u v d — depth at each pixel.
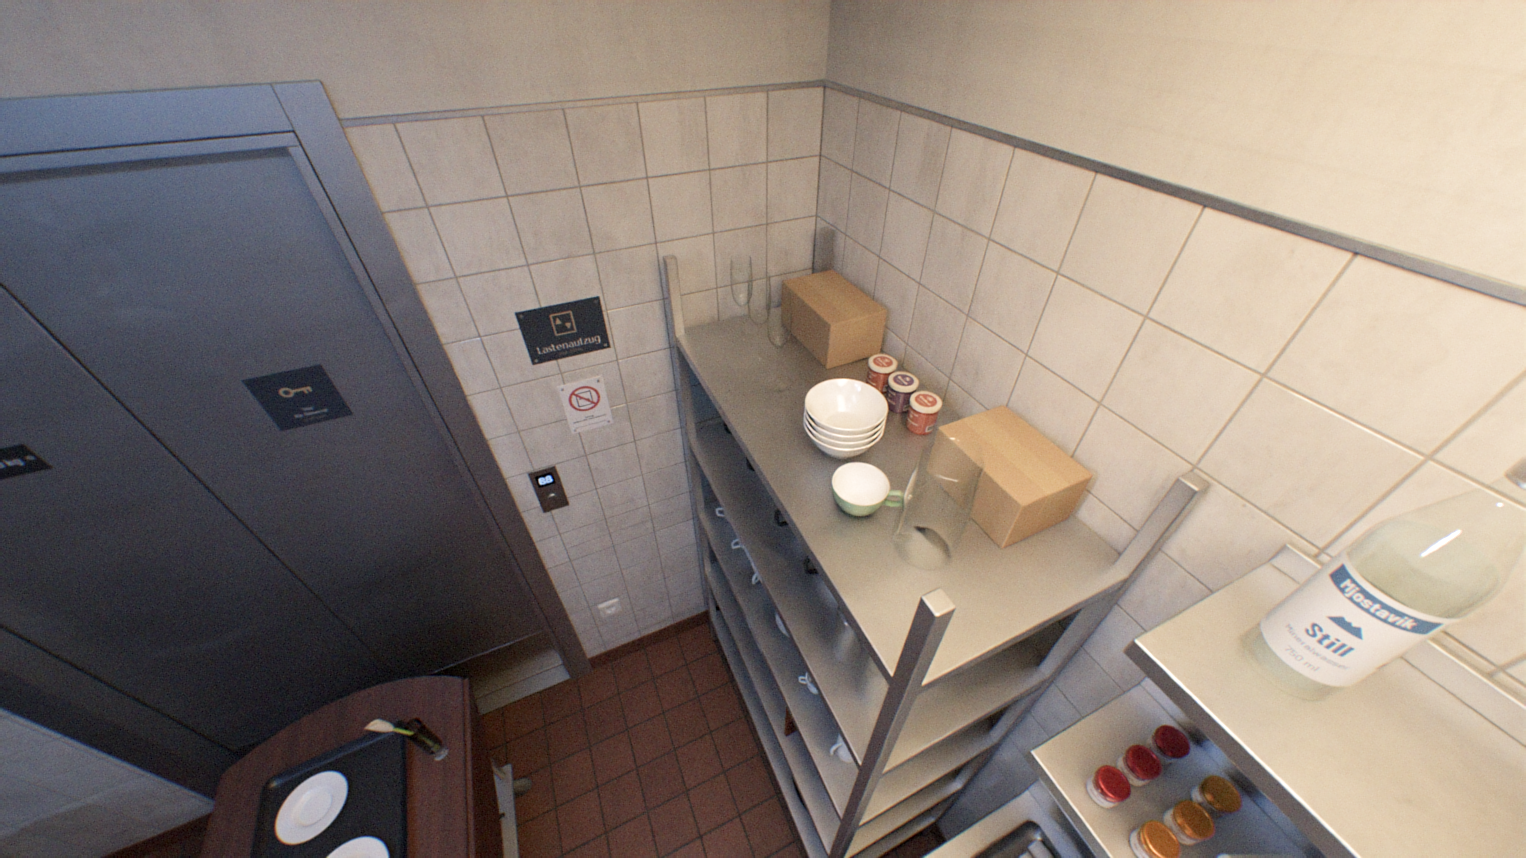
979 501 0.871
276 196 1.011
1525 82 0.411
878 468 0.993
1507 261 0.442
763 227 1.392
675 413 1.644
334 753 1.371
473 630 1.957
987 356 1.006
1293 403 0.598
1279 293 0.583
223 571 1.414
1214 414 0.675
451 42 0.930
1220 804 0.706
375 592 1.666
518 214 1.133
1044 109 0.771
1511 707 0.496
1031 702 1.121
